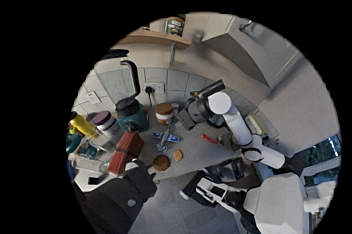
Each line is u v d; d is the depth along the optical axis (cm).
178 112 25.2
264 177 54.9
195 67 29.0
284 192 12.2
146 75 22.0
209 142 47.3
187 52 18.9
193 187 91.3
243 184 94.2
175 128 42.4
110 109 23.5
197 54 21.2
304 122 34.0
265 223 10.3
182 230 64.8
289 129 52.9
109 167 12.4
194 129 47.9
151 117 39.0
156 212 66.7
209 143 46.9
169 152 34.1
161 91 35.7
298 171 14.7
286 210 8.1
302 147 40.5
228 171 103.3
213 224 83.3
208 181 60.4
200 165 37.4
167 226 61.2
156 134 34.0
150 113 40.1
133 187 7.5
